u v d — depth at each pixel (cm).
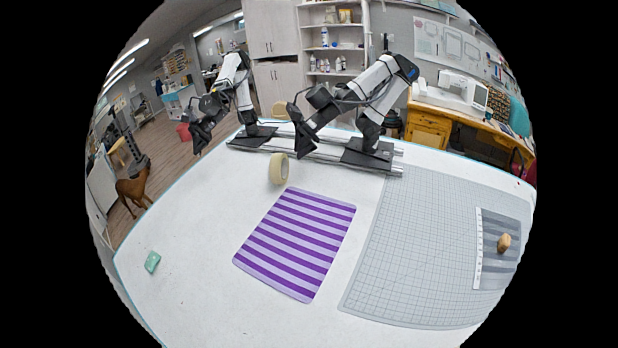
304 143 64.8
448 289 35.5
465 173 66.6
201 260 50.6
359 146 78.6
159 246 53.8
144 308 32.6
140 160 241.1
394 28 165.5
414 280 40.5
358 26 182.4
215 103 55.4
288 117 202.1
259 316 38.2
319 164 80.1
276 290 43.7
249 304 40.7
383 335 31.4
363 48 180.5
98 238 90.4
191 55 324.5
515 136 111.4
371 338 31.5
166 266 47.8
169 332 29.1
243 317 37.8
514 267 26.3
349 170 75.6
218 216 63.9
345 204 62.8
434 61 166.3
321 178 73.8
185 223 62.0
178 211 66.8
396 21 157.8
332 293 42.1
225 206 67.3
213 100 54.2
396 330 31.6
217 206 67.6
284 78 237.3
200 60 595.1
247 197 69.9
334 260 49.0
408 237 50.5
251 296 42.4
